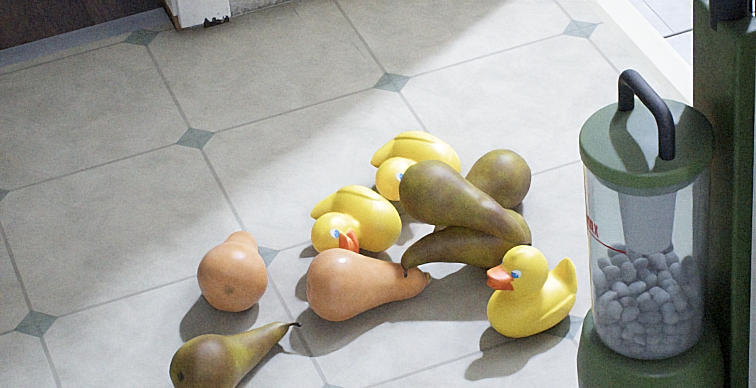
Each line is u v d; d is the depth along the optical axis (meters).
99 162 2.214
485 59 2.305
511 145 2.169
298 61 2.337
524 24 2.356
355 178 2.147
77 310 2.015
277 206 2.121
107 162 2.212
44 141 2.256
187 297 2.015
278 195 2.136
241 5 2.424
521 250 1.882
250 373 1.917
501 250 1.963
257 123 2.245
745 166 1.457
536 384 1.868
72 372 1.942
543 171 2.127
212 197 2.144
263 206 2.123
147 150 2.224
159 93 2.311
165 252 2.076
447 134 2.195
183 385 1.856
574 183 2.105
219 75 2.329
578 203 2.078
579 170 2.122
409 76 2.292
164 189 2.163
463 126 2.205
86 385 1.925
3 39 2.435
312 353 1.931
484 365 1.896
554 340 1.914
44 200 2.167
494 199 2.041
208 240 2.086
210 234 2.093
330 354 1.928
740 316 1.539
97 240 2.103
